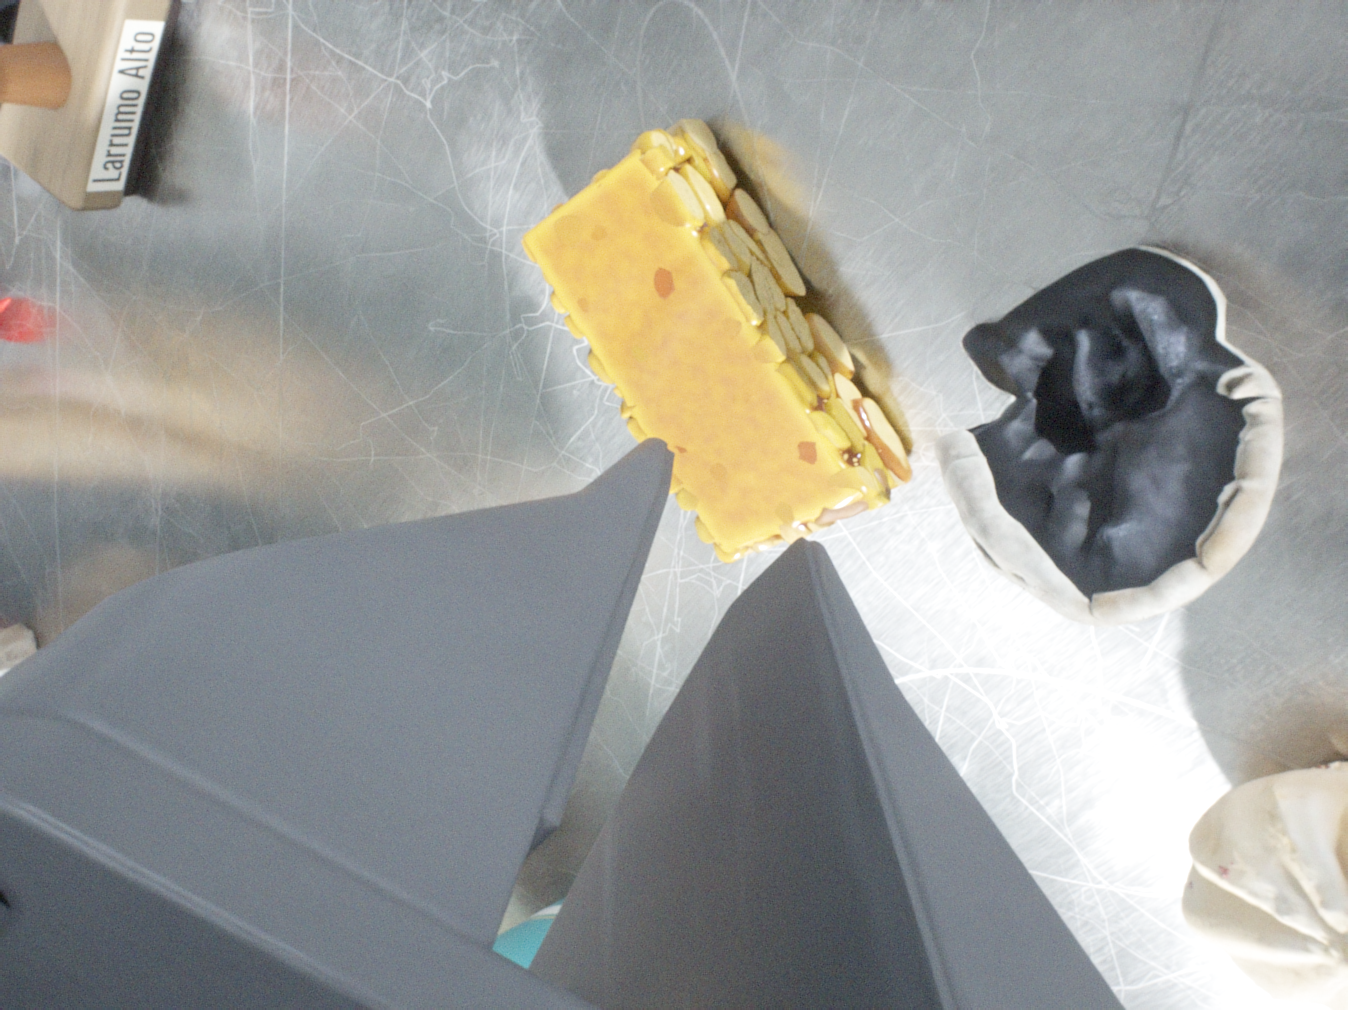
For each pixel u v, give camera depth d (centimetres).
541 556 7.6
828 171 21.4
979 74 19.5
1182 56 17.9
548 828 5.3
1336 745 19.5
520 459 27.3
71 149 29.8
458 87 25.2
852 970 6.8
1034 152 19.4
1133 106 18.4
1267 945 17.6
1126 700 21.2
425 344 27.9
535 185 24.9
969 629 22.5
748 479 21.8
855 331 22.0
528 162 24.8
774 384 20.9
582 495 9.0
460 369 27.5
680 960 8.4
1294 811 17.6
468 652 6.0
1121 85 18.4
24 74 28.2
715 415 21.7
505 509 7.9
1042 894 7.9
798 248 22.1
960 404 21.3
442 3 24.8
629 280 21.8
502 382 26.9
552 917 28.7
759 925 7.9
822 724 9.0
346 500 31.0
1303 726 19.7
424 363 28.1
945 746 23.5
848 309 21.9
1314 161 17.3
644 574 26.3
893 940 6.7
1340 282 17.6
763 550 24.4
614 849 10.5
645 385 22.3
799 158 21.6
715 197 21.5
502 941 27.8
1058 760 22.3
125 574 37.6
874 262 21.4
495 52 24.5
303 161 28.3
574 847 30.0
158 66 29.7
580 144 24.0
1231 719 20.3
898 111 20.4
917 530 22.5
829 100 21.0
